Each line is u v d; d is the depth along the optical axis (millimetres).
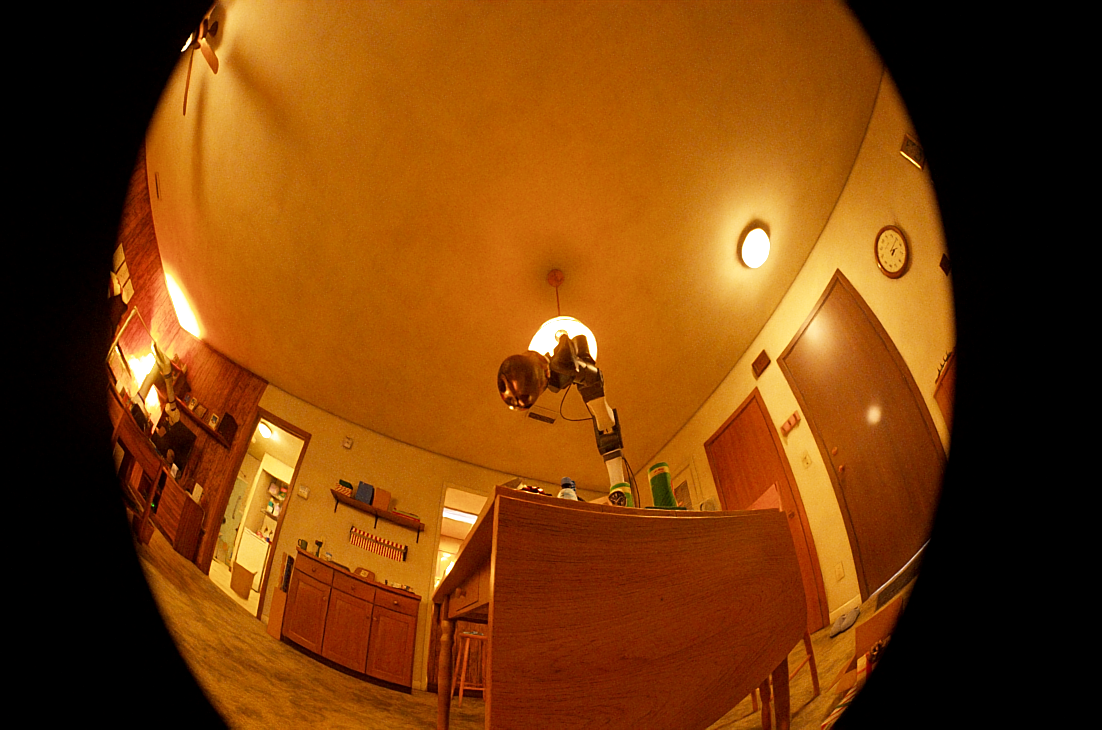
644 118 1433
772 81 1067
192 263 1686
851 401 1239
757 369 2298
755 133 1336
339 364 2667
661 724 224
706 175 1593
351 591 1878
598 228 1893
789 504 1631
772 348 2187
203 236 1551
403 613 1998
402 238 1917
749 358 2467
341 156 1505
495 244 1973
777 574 457
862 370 1163
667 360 2607
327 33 966
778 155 1378
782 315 2107
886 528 632
